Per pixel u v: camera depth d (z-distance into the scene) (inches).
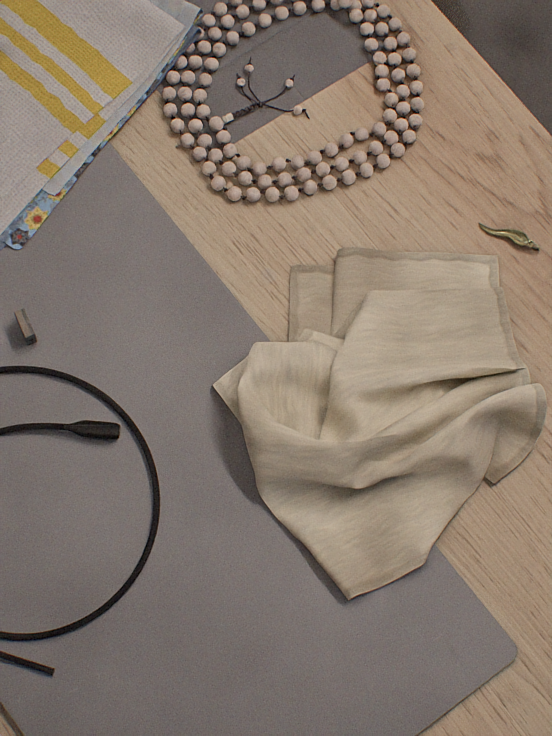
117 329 34.49
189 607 32.36
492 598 32.67
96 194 35.63
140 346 34.35
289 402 33.60
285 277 35.15
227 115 36.30
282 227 35.58
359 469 32.70
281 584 32.55
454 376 33.34
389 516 32.82
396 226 35.63
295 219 35.65
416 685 31.85
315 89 36.84
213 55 36.90
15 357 34.23
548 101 76.89
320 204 35.79
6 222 35.19
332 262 35.29
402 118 36.33
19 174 35.40
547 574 32.86
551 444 33.86
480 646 32.14
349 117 36.60
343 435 33.04
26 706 31.58
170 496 33.18
